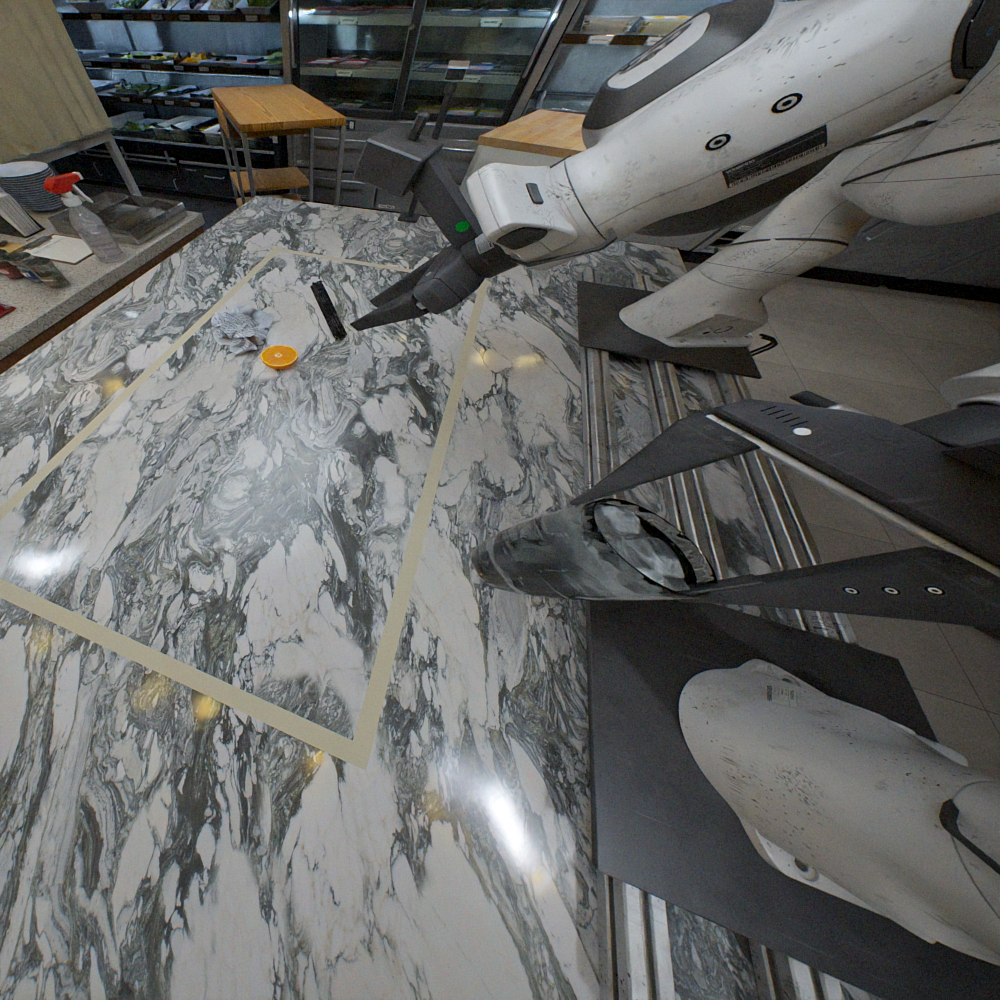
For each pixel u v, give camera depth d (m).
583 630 0.378
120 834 0.290
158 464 0.512
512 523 0.453
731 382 0.571
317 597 0.400
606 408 0.539
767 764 0.256
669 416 0.528
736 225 2.061
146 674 0.357
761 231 0.474
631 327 0.650
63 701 0.344
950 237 1.816
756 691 0.298
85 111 1.828
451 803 0.299
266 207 1.088
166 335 0.698
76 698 0.345
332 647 0.370
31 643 0.374
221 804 0.300
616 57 1.954
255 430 0.549
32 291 0.806
